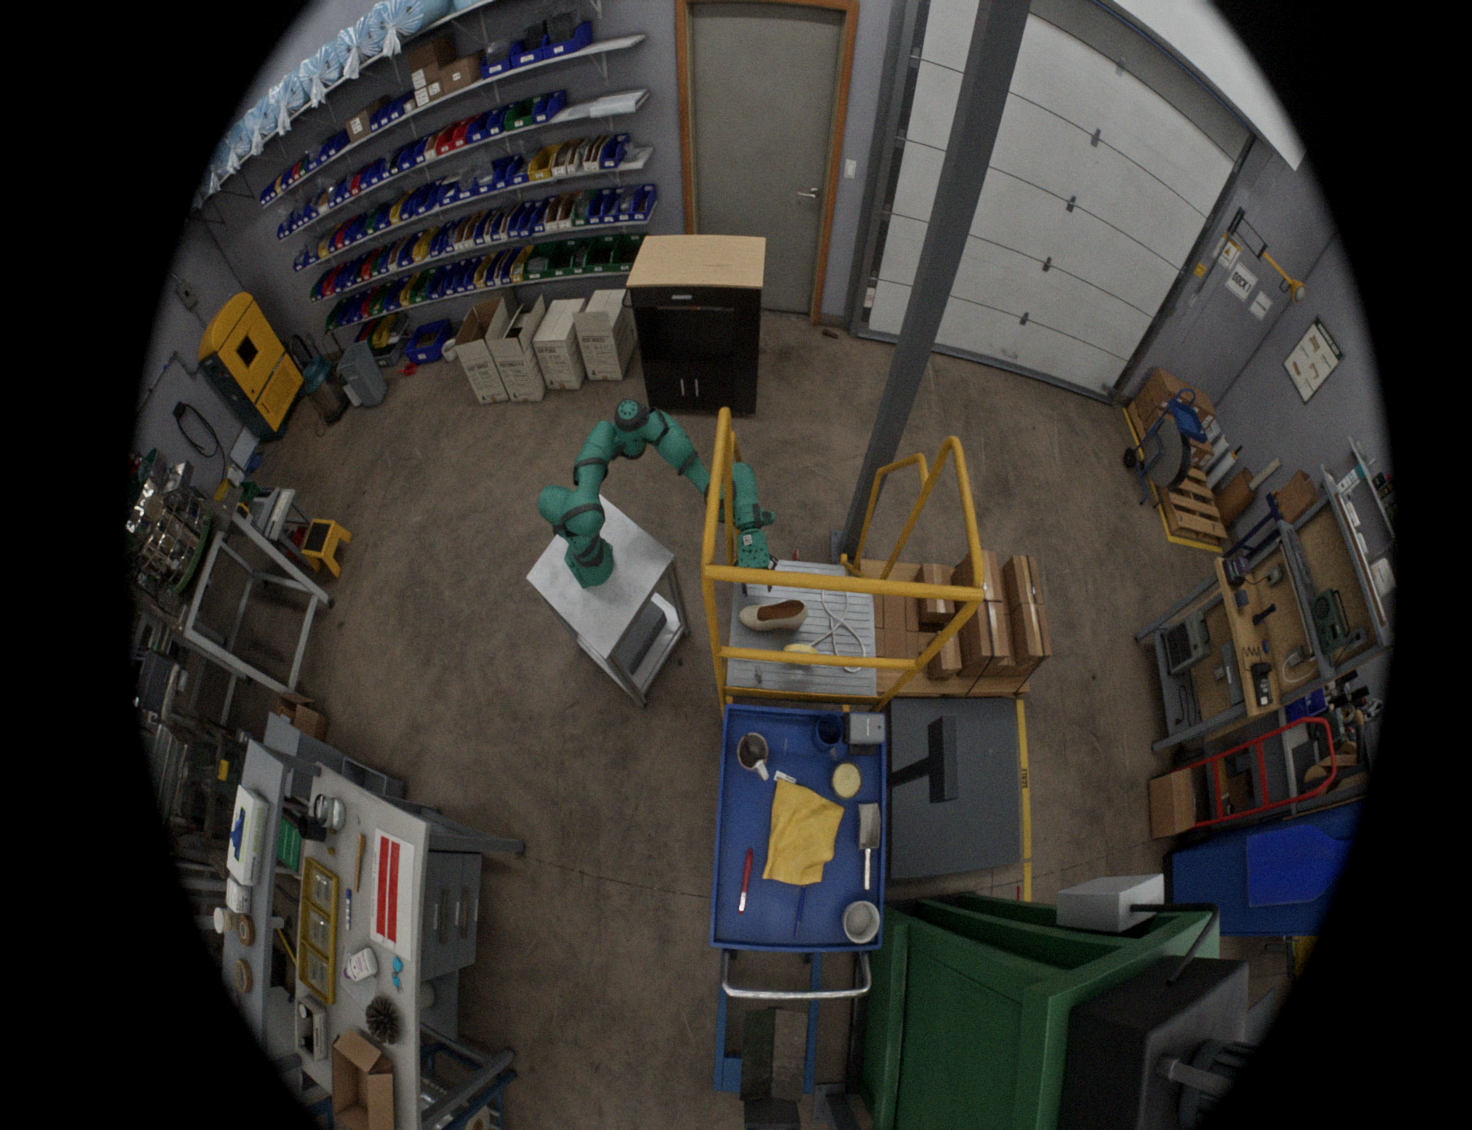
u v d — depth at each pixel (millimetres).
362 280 2419
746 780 1244
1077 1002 482
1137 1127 235
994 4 556
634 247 2851
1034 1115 402
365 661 2108
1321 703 1126
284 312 2659
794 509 2666
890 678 2157
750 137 2327
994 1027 689
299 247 2188
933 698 2174
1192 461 2720
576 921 1716
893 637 2226
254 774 705
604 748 2074
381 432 2864
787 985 1658
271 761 739
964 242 1085
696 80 2023
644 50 1788
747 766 1245
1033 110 1730
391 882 960
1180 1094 232
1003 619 1986
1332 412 1482
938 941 1070
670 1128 1299
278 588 2224
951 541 2630
